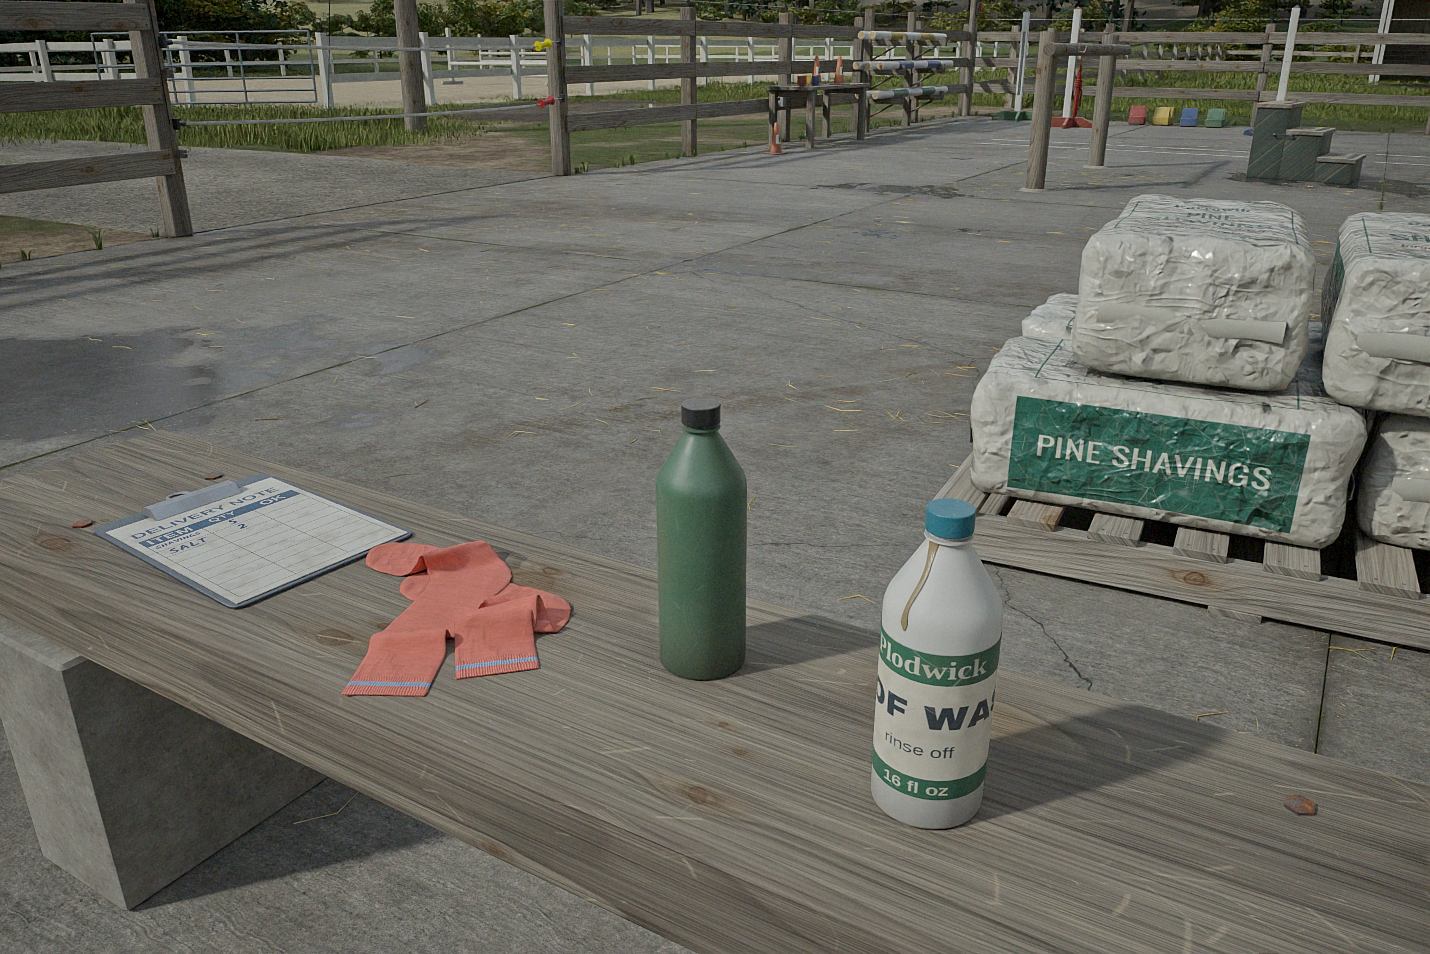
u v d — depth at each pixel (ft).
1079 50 25.977
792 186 27.042
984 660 2.399
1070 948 2.213
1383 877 2.394
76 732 3.999
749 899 2.460
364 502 4.398
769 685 3.139
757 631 3.429
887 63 41.614
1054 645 6.308
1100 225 21.239
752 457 9.199
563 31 28.007
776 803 2.647
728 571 3.048
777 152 35.240
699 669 3.140
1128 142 40.229
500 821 2.866
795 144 38.676
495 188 26.740
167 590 3.681
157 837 4.376
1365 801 2.640
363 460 9.135
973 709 2.436
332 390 11.001
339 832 4.798
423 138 39.959
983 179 28.589
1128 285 6.612
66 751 4.097
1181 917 2.290
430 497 8.385
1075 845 2.503
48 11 17.216
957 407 10.472
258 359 12.105
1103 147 31.201
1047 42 24.920
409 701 3.059
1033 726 2.946
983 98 66.148
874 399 10.708
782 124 39.530
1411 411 6.094
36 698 4.084
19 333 13.268
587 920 4.317
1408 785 2.696
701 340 12.853
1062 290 15.522
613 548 7.534
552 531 7.798
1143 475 6.790
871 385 11.150
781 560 7.358
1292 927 2.260
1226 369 6.534
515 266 17.199
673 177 28.913
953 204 23.999
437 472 8.877
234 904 4.384
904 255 18.098
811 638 3.388
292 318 13.939
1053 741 2.881
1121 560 6.798
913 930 2.270
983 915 2.301
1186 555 6.598
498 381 11.288
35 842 4.716
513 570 3.827
